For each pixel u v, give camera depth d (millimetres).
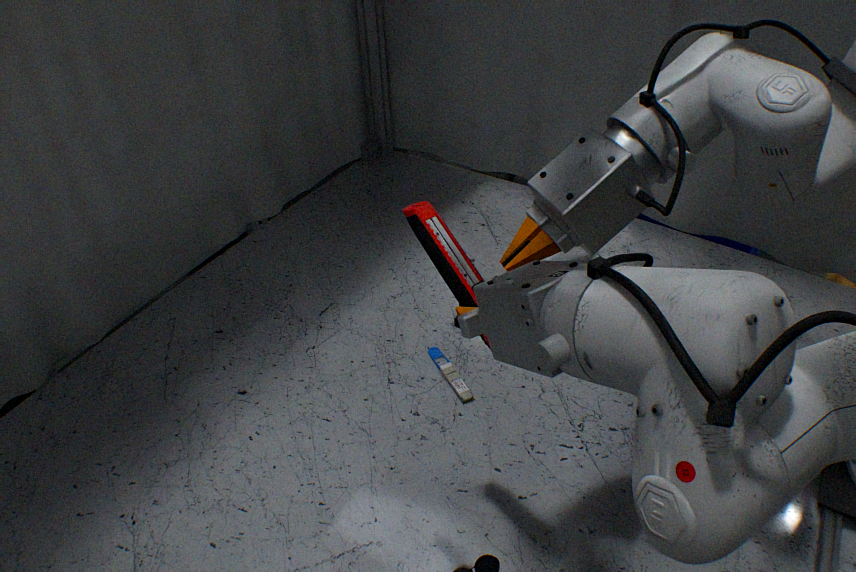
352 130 1298
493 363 825
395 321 901
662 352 261
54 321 810
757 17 794
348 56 1189
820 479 616
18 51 634
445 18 1117
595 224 458
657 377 265
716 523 243
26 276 747
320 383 803
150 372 821
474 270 492
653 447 271
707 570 563
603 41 973
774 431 264
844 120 446
